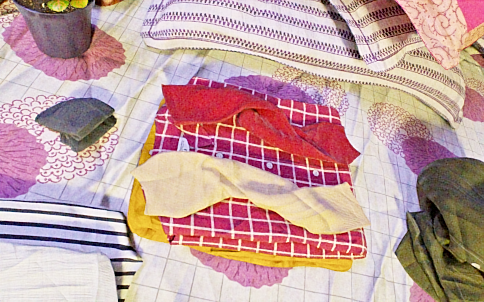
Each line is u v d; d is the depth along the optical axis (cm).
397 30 47.2
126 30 50.5
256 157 41.1
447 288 39.5
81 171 36.7
